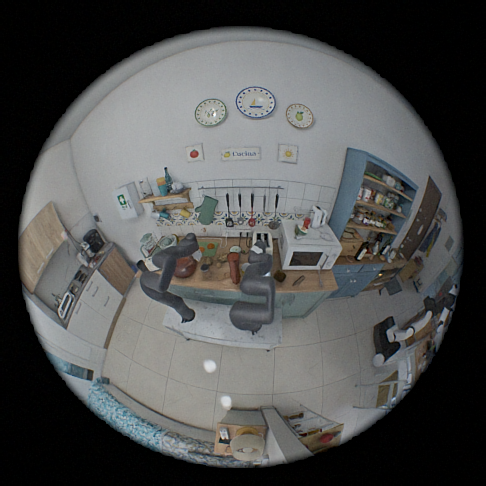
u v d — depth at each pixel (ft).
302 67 0.844
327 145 2.331
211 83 1.477
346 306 4.958
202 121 2.217
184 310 2.789
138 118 1.871
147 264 3.324
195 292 3.646
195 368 3.531
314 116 1.876
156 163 2.978
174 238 3.862
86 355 1.708
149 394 2.208
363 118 1.378
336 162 2.578
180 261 3.477
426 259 3.350
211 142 2.657
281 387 2.900
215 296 3.674
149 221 4.453
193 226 4.463
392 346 2.188
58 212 1.960
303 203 3.560
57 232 1.796
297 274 3.405
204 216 3.902
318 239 3.080
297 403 2.242
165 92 1.474
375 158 1.551
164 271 1.866
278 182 3.245
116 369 2.526
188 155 2.861
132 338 3.990
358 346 3.346
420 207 2.160
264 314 1.468
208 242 4.440
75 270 3.195
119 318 4.575
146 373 2.937
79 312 2.287
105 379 1.640
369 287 5.084
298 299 3.545
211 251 4.122
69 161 1.689
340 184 2.915
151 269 3.485
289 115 1.978
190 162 2.999
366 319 4.160
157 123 2.133
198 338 3.915
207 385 3.042
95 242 4.093
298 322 4.831
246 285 1.689
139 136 2.298
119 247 5.780
